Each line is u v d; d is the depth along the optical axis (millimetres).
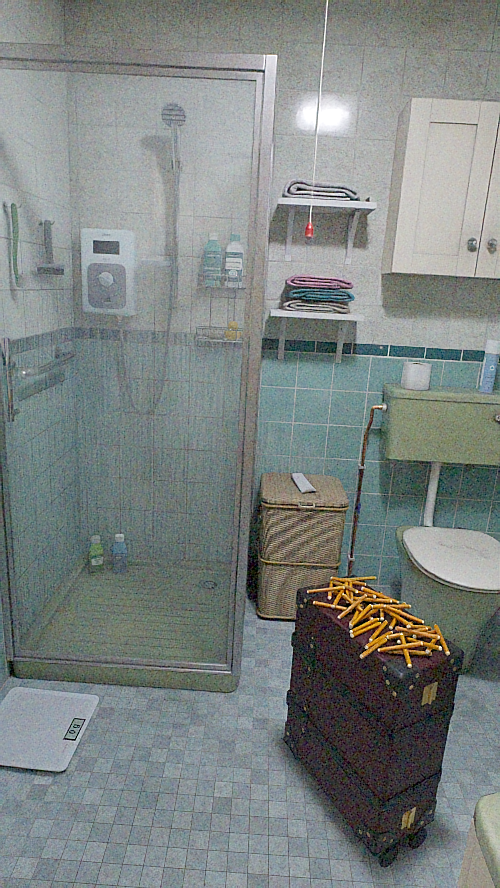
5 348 1554
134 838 1398
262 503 2197
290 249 2245
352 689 1342
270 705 1867
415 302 2302
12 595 1835
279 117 2131
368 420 2444
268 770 1616
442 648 1288
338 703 1397
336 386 2408
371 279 2282
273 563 2249
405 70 2074
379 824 1306
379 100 2104
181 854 1366
